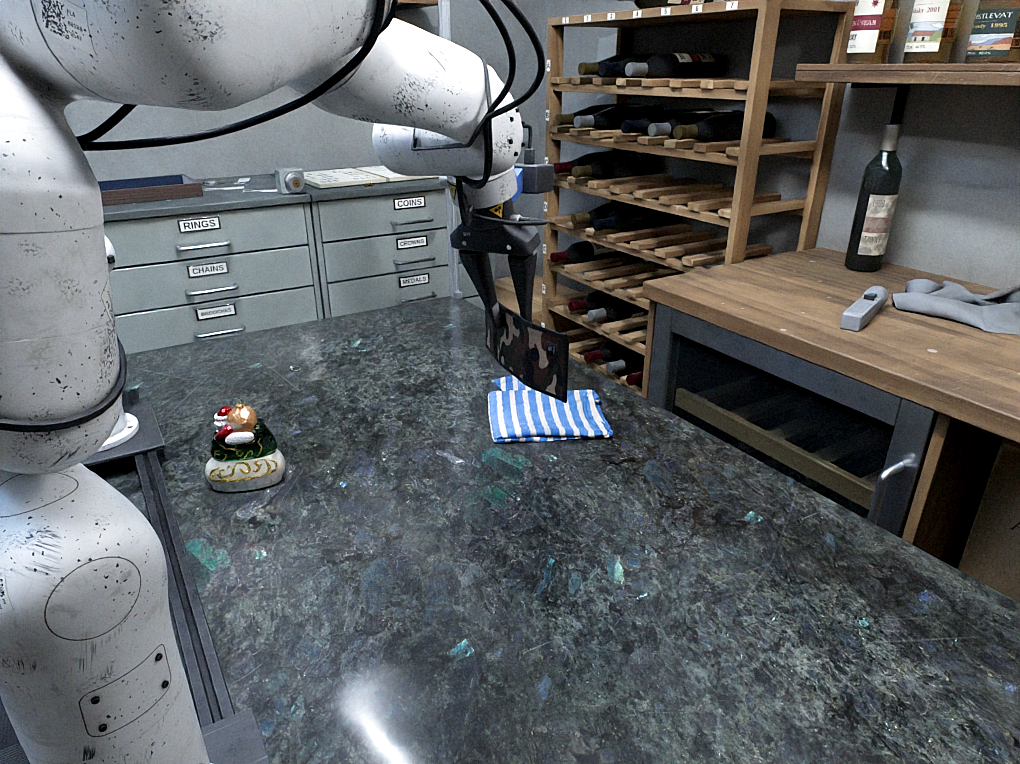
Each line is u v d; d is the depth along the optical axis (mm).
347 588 820
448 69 540
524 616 778
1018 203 1340
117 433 1070
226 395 1301
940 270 1493
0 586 345
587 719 655
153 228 1698
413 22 2271
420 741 634
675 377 1504
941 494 1066
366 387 1331
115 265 1685
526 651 731
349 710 665
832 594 808
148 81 307
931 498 1052
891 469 1047
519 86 2546
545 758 618
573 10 2328
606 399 1280
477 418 1213
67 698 385
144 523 401
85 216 334
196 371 1404
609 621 770
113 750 413
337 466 1070
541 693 682
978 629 758
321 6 354
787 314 1258
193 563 862
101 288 353
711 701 673
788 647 735
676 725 649
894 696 678
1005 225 1368
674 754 622
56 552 353
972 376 1006
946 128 1421
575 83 1936
